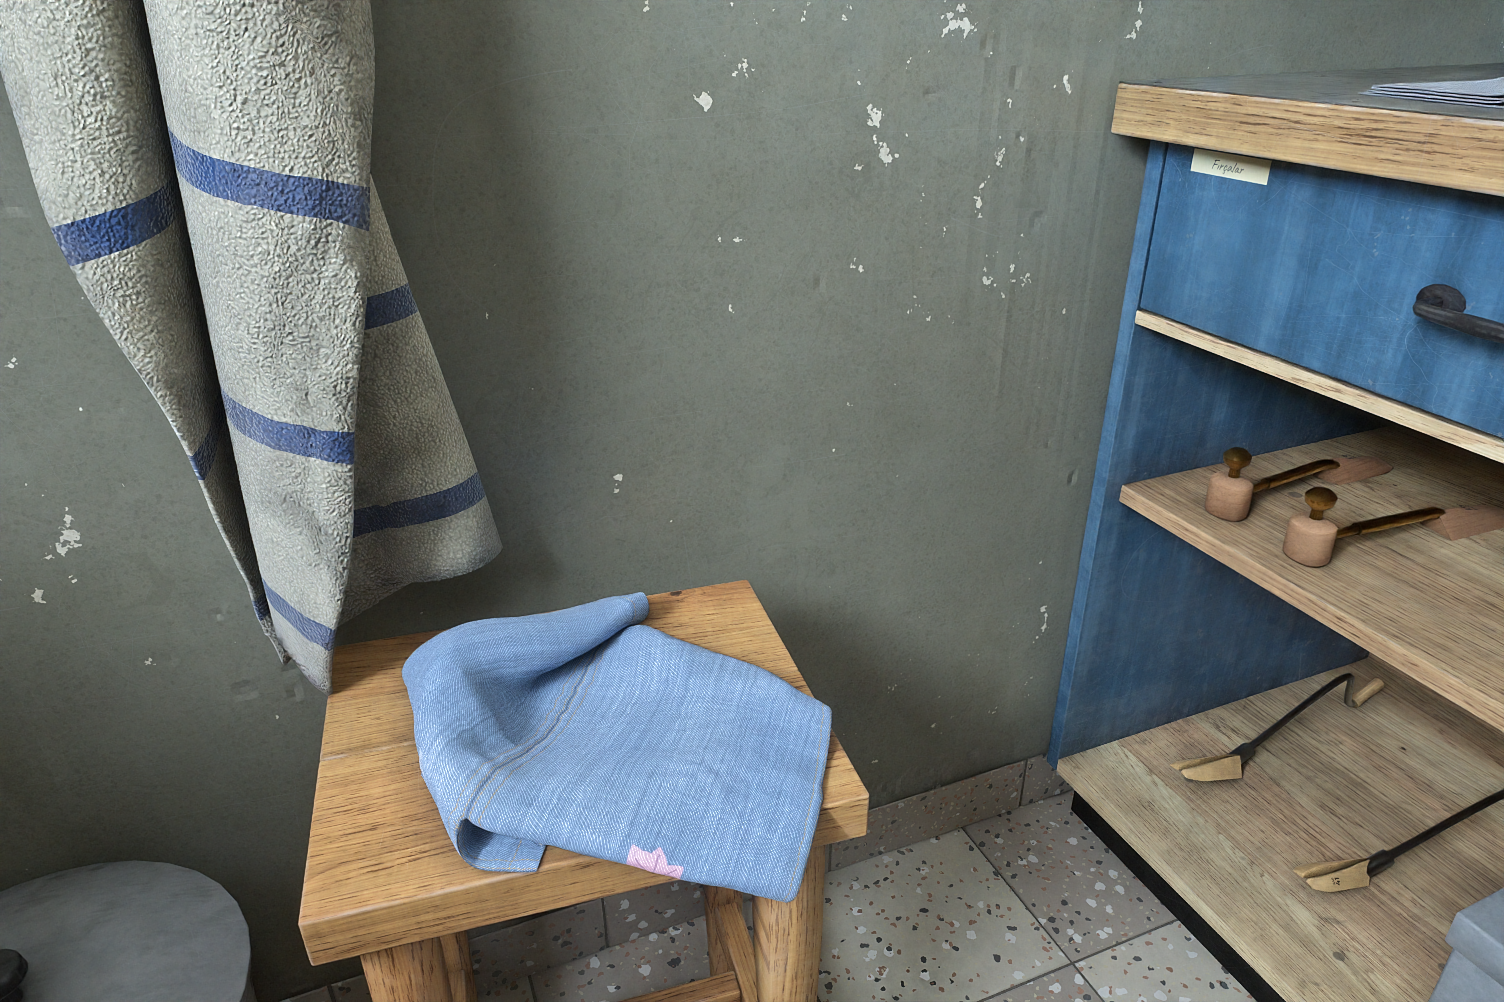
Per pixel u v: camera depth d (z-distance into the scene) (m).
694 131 0.700
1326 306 0.707
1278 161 0.721
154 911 0.670
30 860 0.742
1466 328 0.586
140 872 0.713
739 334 0.782
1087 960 0.997
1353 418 1.061
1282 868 0.975
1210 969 0.987
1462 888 0.951
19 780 0.713
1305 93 0.693
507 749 0.595
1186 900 0.961
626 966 0.996
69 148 0.497
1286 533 0.838
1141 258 0.861
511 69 0.638
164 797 0.761
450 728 0.578
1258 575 0.832
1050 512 1.003
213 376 0.615
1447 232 0.621
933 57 0.746
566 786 0.560
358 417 0.660
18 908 0.673
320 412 0.569
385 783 0.604
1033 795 1.182
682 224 0.726
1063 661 1.073
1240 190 0.755
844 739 1.026
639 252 0.722
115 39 0.489
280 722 0.771
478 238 0.675
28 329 0.599
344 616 0.746
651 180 0.703
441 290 0.680
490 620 0.673
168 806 0.766
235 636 0.728
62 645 0.684
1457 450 1.030
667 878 0.575
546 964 0.987
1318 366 0.721
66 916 0.663
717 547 0.861
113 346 0.619
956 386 0.888
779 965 0.670
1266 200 0.736
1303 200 0.708
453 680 0.605
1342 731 1.154
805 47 0.705
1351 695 1.169
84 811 0.742
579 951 0.997
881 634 0.984
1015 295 0.870
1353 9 0.880
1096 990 0.968
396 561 0.712
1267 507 0.921
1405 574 0.813
